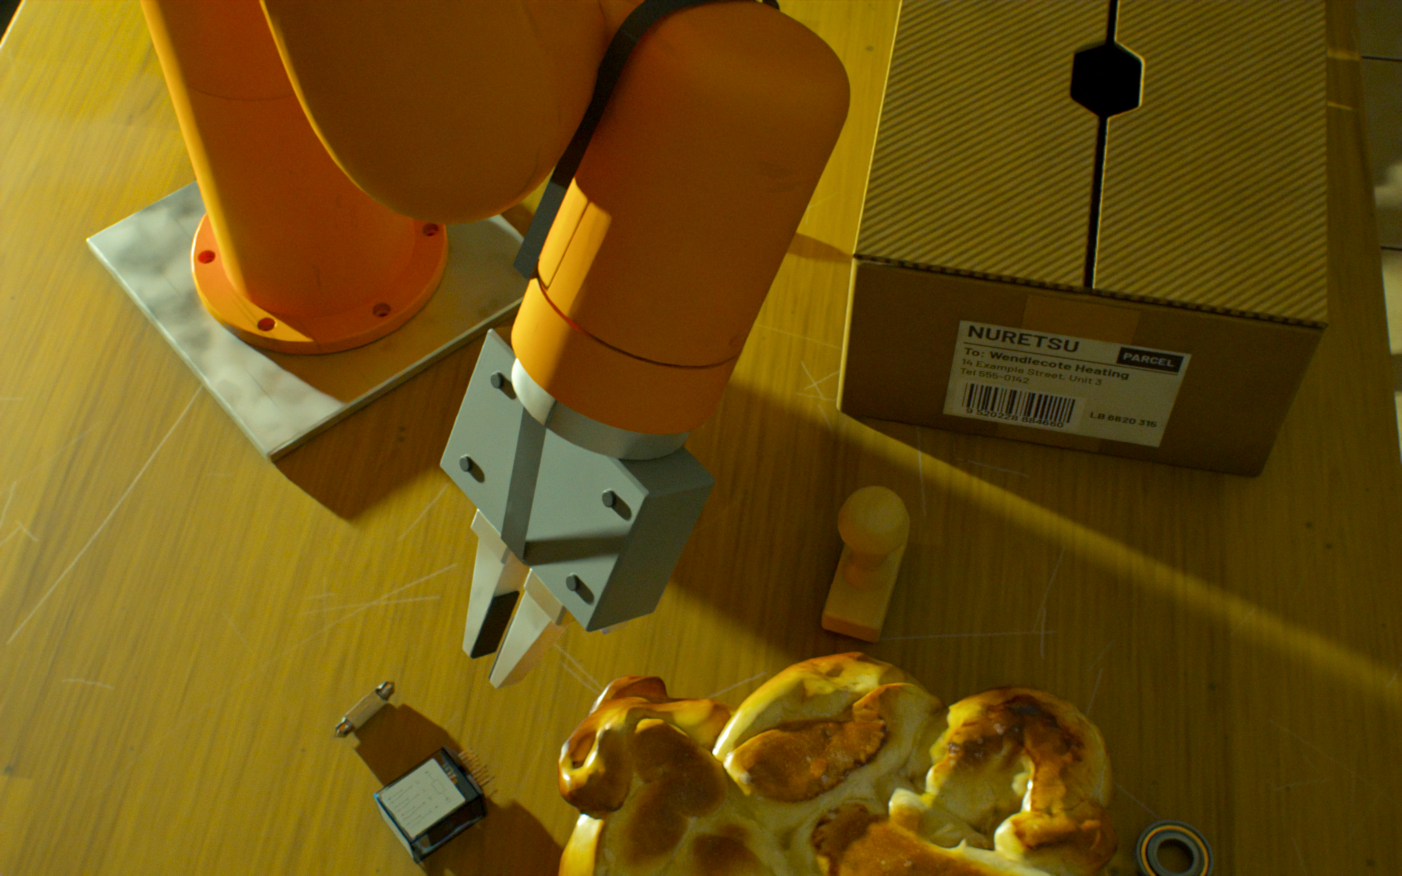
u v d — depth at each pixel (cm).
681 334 59.7
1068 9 88.7
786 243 60.0
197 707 79.8
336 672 80.9
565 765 70.7
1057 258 79.7
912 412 87.8
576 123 55.3
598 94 57.3
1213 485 86.7
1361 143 99.5
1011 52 87.0
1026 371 83.6
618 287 59.0
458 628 82.1
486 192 53.0
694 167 56.4
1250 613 82.8
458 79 50.9
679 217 57.3
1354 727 79.5
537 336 61.6
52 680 80.6
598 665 81.1
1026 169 82.7
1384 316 92.7
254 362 89.5
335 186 83.4
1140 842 75.7
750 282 59.6
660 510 63.1
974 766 71.2
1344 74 102.5
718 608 82.8
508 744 78.9
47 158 98.4
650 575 65.6
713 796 70.1
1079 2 89.0
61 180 97.5
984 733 71.9
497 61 50.8
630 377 60.5
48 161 98.3
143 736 79.0
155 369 90.4
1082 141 83.7
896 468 87.2
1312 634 82.2
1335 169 98.4
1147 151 83.4
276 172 81.6
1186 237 80.4
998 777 71.2
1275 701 80.2
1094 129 84.1
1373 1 226.4
